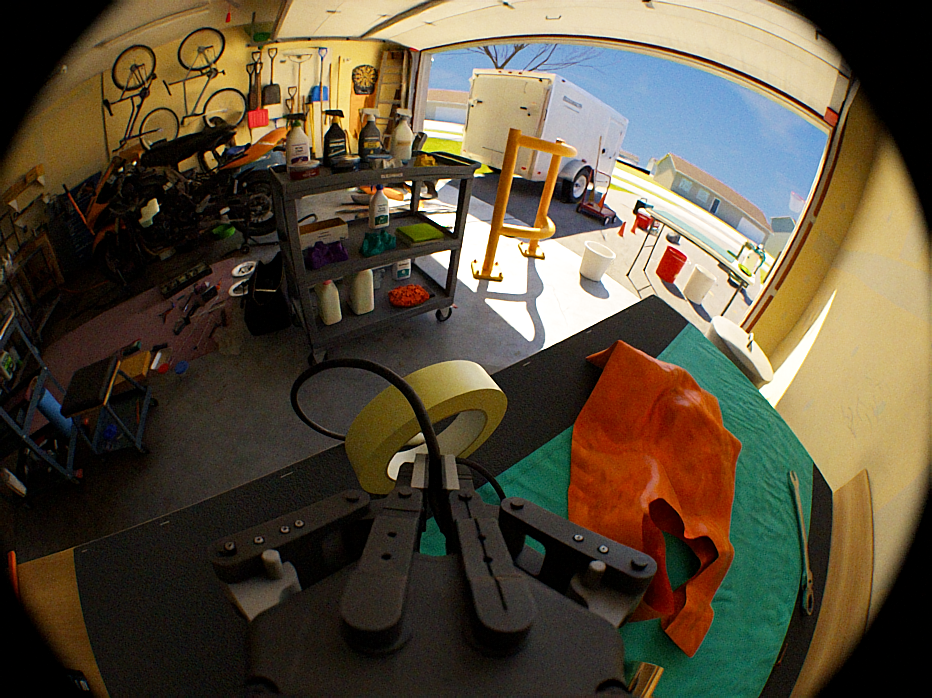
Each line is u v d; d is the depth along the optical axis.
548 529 0.082
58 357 0.947
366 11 1.413
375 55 2.889
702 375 0.385
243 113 2.405
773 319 1.202
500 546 0.068
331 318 1.325
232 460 0.971
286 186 0.727
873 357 0.225
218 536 0.166
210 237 2.314
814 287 0.860
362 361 0.157
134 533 0.134
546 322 1.866
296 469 0.224
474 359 1.549
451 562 0.068
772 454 0.282
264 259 2.033
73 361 0.989
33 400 0.352
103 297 1.506
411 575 0.062
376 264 1.151
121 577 0.099
